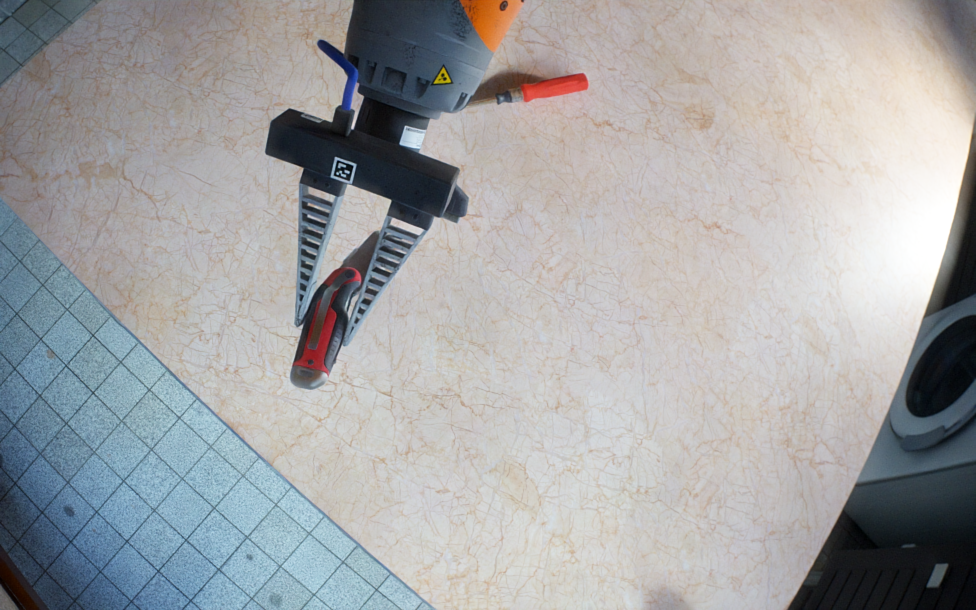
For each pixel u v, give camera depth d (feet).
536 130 3.086
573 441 2.721
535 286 2.887
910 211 3.085
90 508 5.495
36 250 6.067
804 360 2.834
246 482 5.595
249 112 3.069
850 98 3.266
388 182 1.495
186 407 5.740
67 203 2.937
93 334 5.883
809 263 2.965
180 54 3.149
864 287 2.945
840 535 5.517
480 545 2.609
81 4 6.820
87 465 5.587
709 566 2.588
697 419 2.753
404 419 2.732
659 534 2.625
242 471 5.617
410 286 2.873
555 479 2.681
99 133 3.030
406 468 2.682
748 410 2.767
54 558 5.371
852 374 2.822
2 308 5.918
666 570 2.585
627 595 2.558
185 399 5.757
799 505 2.655
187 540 5.461
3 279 5.992
